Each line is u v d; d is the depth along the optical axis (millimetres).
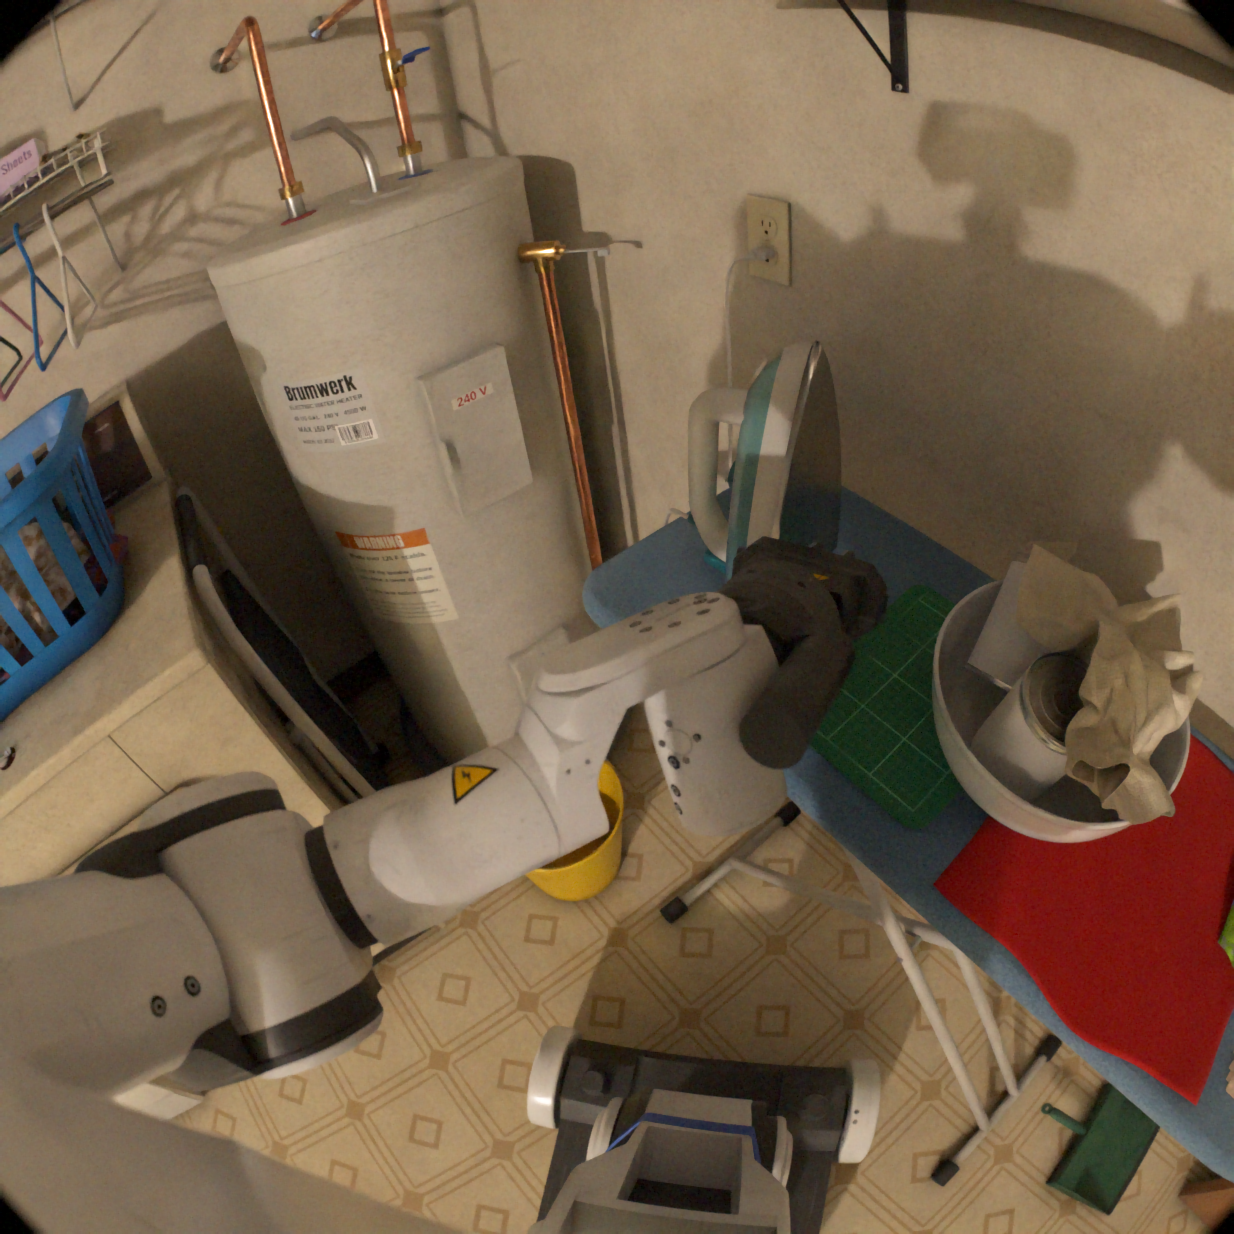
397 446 892
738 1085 897
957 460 709
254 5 668
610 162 870
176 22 594
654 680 314
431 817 291
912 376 697
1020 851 463
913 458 765
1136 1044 327
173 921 201
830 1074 885
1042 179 423
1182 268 358
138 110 671
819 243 688
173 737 671
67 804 595
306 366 786
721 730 334
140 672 622
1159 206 341
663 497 1316
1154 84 263
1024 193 448
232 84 761
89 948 155
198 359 1057
